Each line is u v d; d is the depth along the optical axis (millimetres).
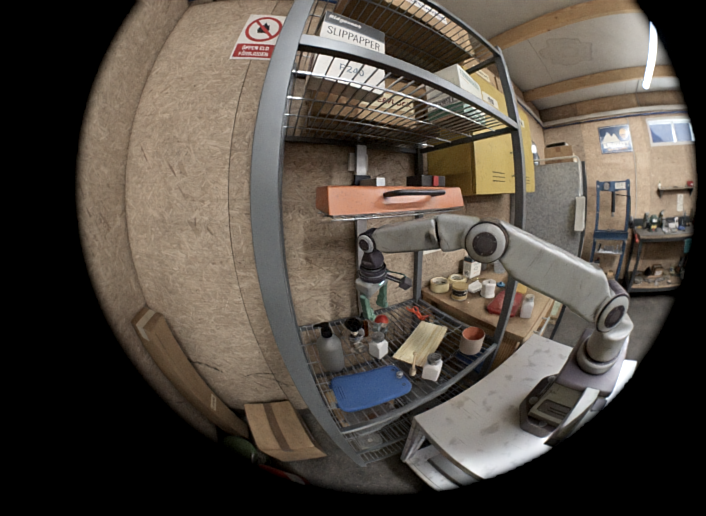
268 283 157
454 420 180
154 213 329
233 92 511
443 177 579
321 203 413
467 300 743
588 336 141
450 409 222
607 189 1258
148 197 313
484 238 249
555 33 806
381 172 825
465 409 209
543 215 1183
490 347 441
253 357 463
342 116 489
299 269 632
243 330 474
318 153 690
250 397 363
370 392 300
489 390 253
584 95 1485
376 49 370
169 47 277
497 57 490
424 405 509
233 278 496
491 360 441
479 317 594
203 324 378
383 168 830
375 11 373
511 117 485
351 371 688
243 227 538
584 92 1423
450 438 121
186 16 273
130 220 236
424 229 321
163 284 305
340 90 349
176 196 396
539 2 586
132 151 248
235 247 516
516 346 424
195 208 441
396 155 866
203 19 349
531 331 476
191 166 435
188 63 372
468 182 737
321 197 413
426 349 487
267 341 518
